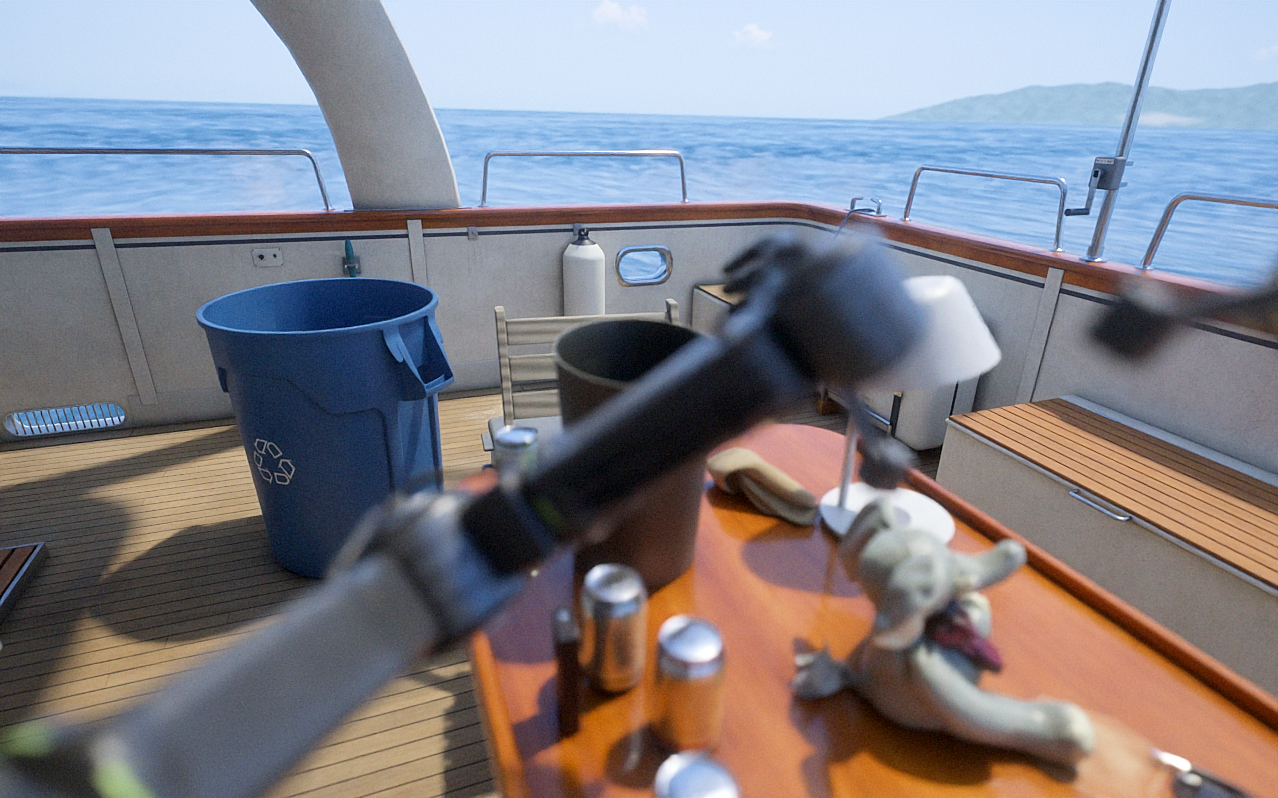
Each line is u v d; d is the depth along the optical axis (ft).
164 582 6.615
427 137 9.582
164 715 0.814
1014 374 8.597
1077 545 6.038
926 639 2.166
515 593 1.392
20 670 5.551
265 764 0.874
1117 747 2.212
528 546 1.300
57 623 6.059
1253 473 6.165
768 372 1.095
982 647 2.200
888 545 2.186
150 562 6.895
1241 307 0.771
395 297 7.373
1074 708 2.153
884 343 1.040
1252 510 5.552
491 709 2.201
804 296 1.033
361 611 1.110
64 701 5.278
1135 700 2.395
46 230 8.526
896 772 2.106
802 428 4.425
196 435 9.546
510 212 10.482
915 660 2.128
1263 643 4.802
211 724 0.848
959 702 2.052
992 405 8.971
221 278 9.435
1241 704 2.383
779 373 1.110
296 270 9.743
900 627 1.957
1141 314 0.755
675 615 2.741
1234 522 5.375
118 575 6.694
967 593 2.134
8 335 8.787
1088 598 2.865
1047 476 6.233
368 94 8.978
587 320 5.573
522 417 5.396
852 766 2.122
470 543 1.356
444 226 10.251
